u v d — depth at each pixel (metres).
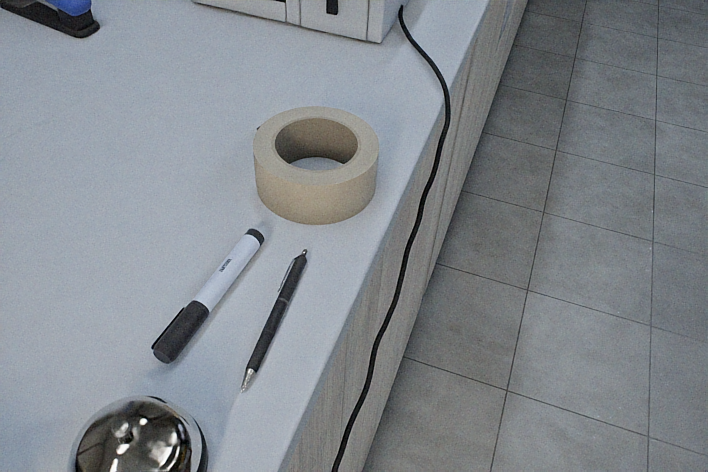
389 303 0.847
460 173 1.515
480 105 1.527
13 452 0.404
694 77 2.284
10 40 0.748
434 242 1.346
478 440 1.269
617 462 1.250
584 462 1.247
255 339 0.472
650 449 1.272
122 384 0.441
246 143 0.634
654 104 2.149
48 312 0.480
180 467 0.368
